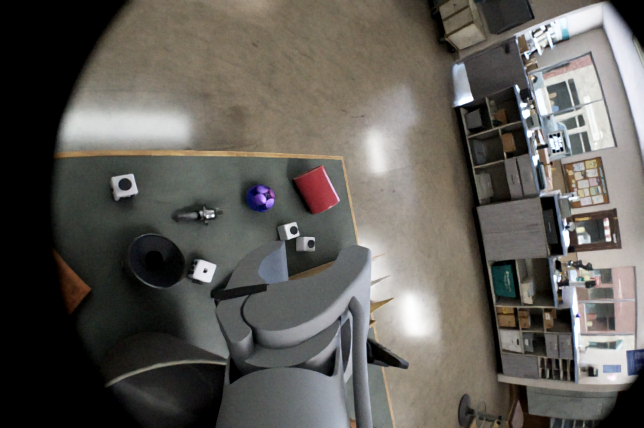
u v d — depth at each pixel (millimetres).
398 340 2186
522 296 3586
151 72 1125
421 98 3228
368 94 2403
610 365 3229
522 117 3454
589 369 3227
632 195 6434
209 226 516
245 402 108
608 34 5927
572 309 3155
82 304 340
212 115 1332
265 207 564
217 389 381
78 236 353
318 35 2025
